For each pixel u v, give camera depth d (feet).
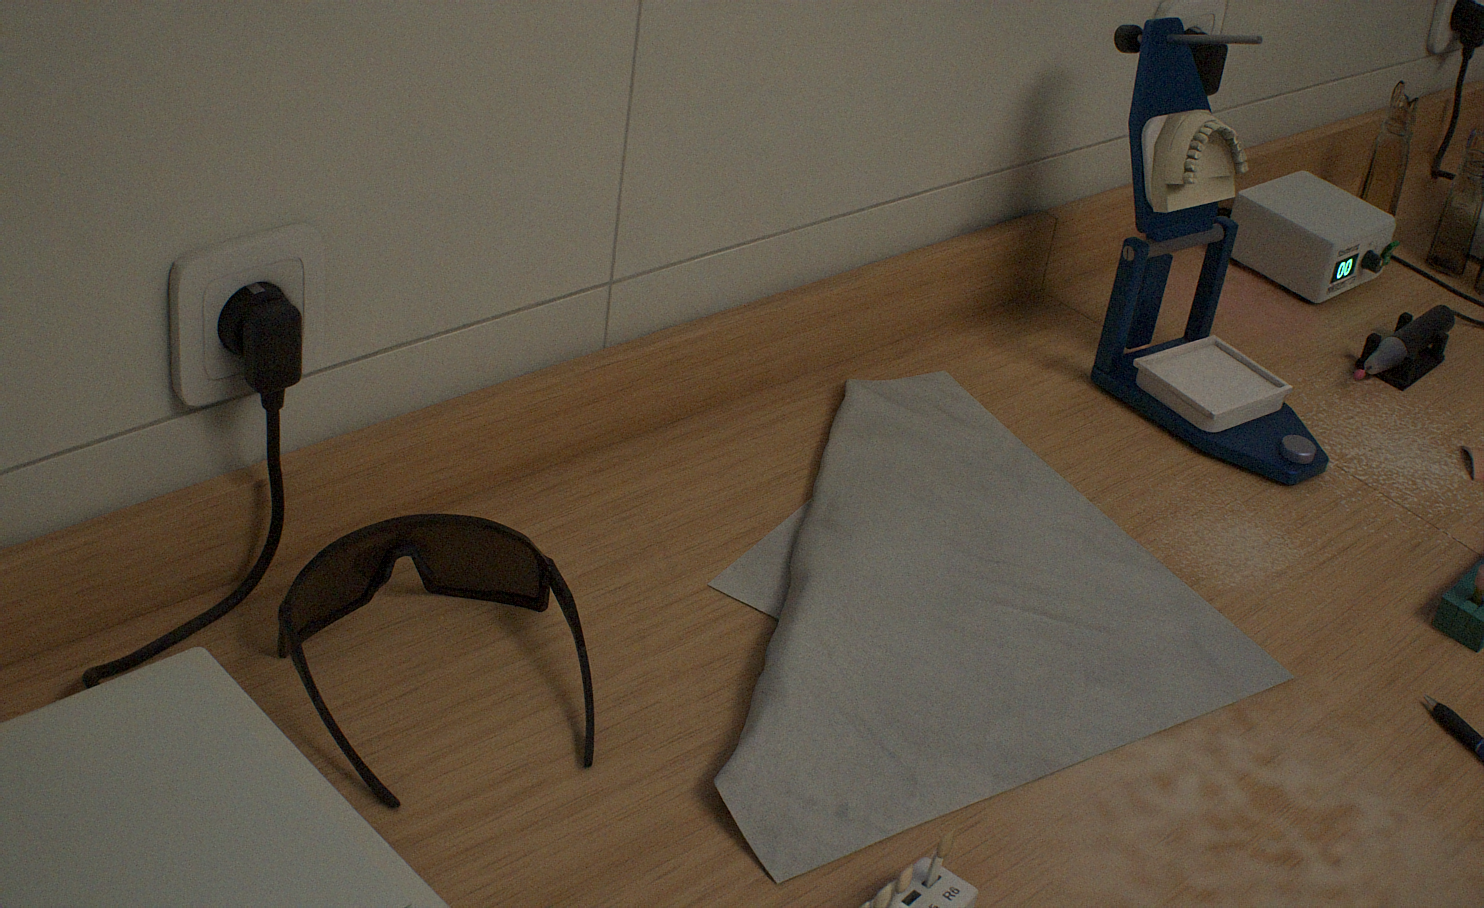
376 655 3.052
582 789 2.847
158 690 2.724
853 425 3.758
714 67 3.437
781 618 3.195
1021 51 4.054
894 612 3.273
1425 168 5.582
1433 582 3.598
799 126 3.680
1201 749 3.087
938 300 4.187
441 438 3.340
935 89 3.914
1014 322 4.308
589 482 3.553
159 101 2.670
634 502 3.515
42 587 2.874
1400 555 3.668
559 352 3.537
